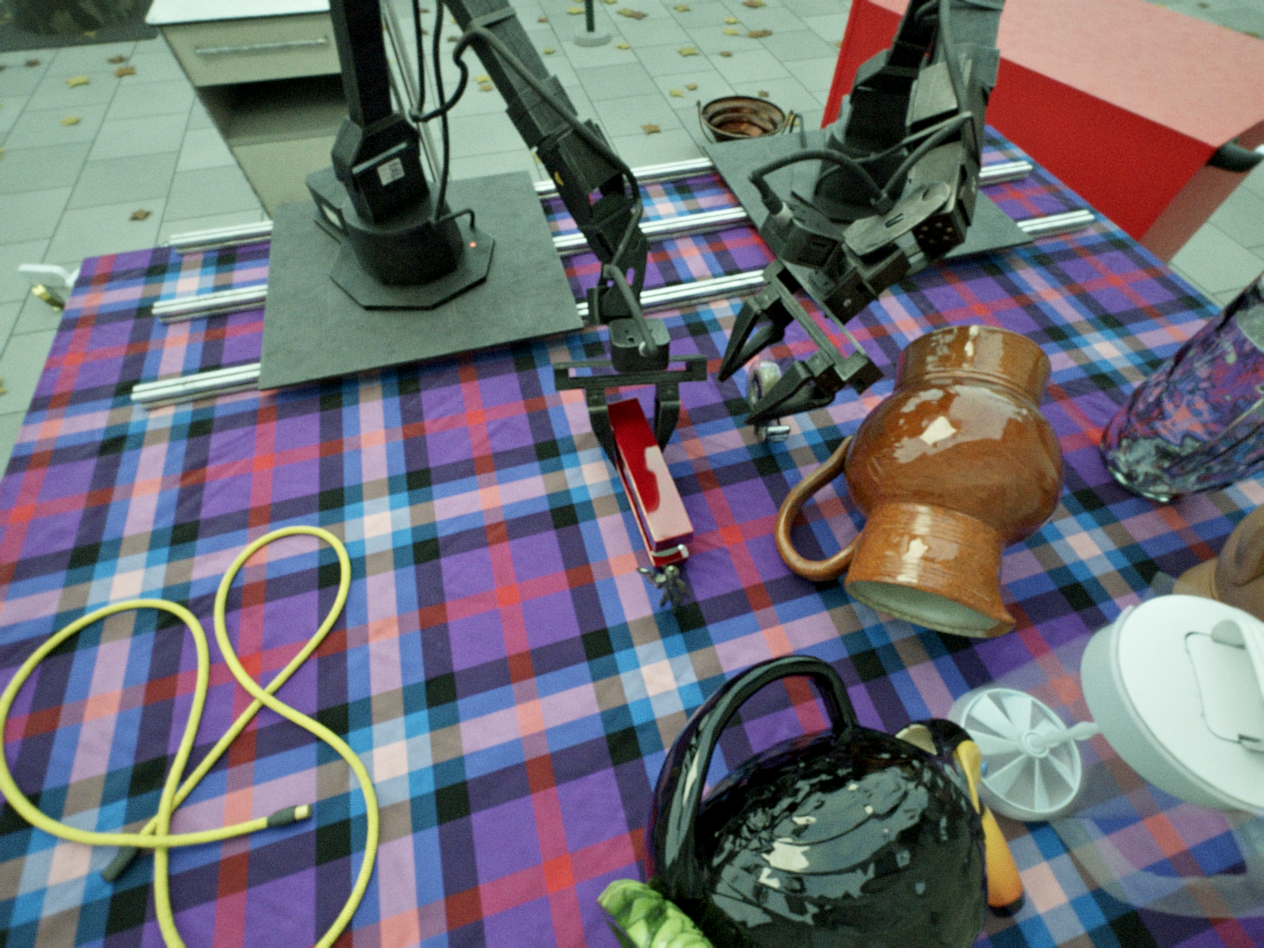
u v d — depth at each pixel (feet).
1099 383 2.301
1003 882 1.268
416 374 2.255
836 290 1.446
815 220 1.311
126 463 1.998
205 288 2.510
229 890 1.344
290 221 2.647
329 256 2.512
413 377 2.246
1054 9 4.603
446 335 2.255
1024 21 4.452
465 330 2.273
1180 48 4.224
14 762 1.482
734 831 1.016
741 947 0.912
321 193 2.467
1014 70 4.066
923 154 1.327
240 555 1.790
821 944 0.878
